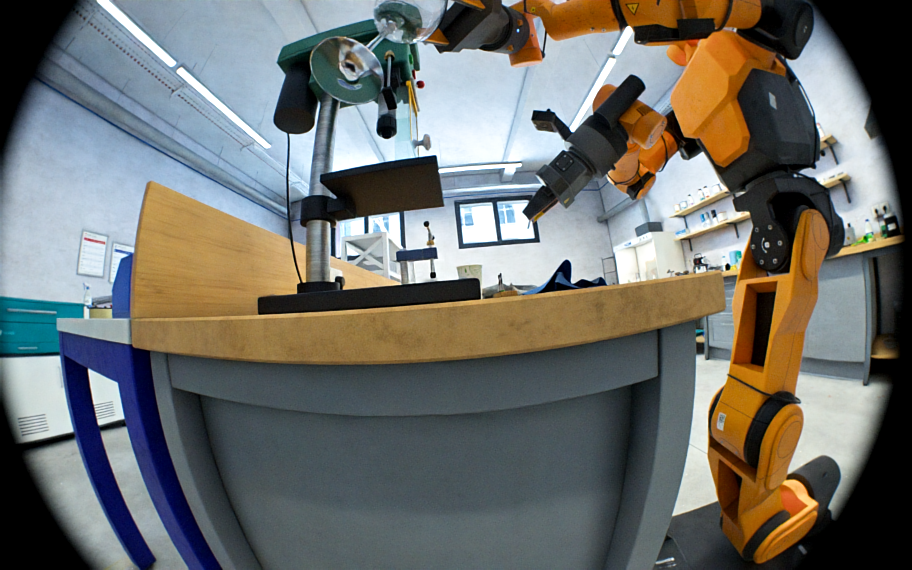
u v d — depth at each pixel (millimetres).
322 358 173
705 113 303
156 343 184
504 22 265
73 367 239
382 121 448
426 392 190
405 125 3339
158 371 201
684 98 345
